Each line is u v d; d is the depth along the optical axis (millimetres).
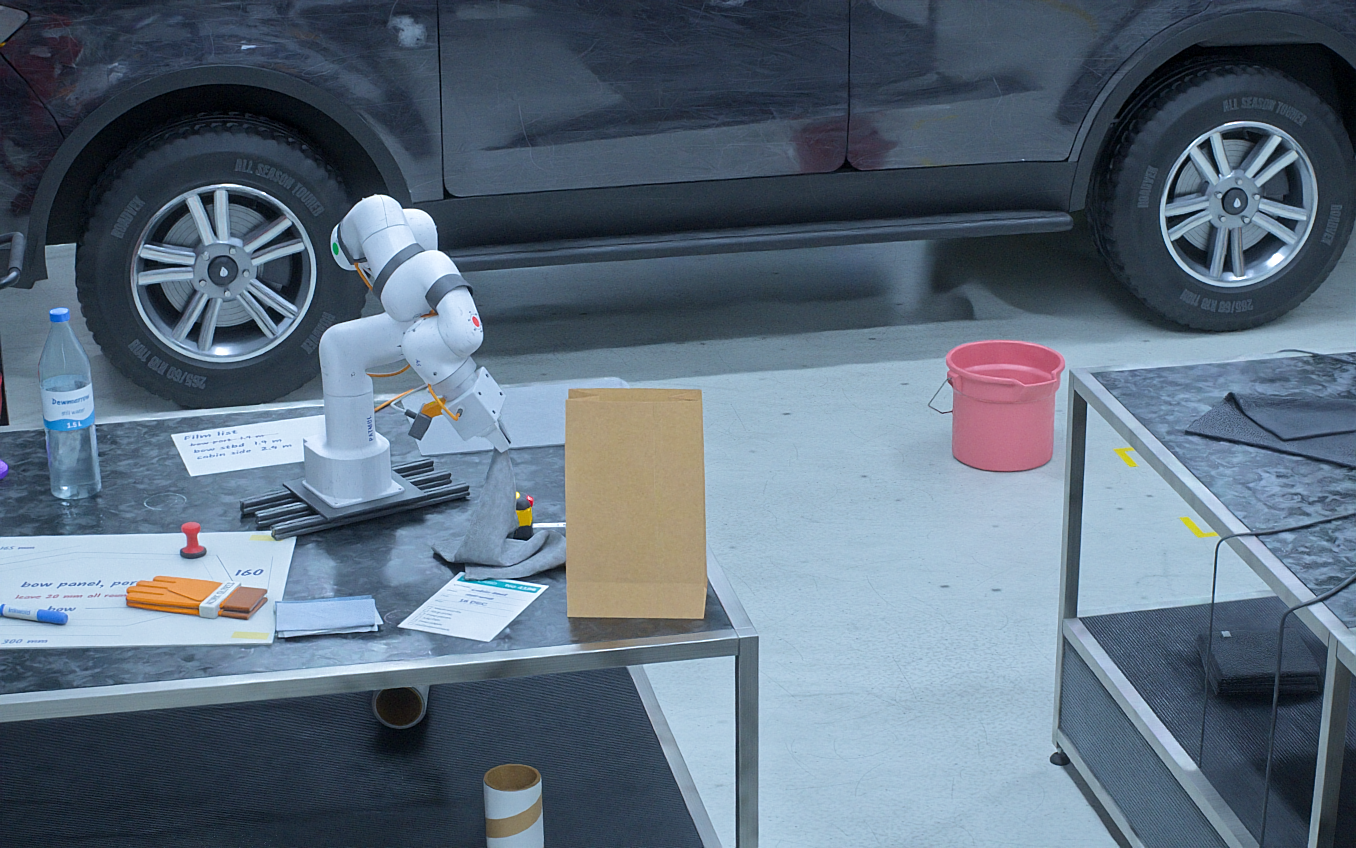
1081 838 4926
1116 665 4894
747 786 3957
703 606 3954
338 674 3763
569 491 3888
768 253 8420
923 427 6961
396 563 4129
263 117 7054
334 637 3878
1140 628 5039
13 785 4488
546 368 7427
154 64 6710
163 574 4088
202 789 4481
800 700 5489
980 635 5769
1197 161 7445
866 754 5261
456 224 7065
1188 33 7215
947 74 7153
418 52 6844
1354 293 7998
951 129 7225
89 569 4107
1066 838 4927
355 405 4252
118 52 6696
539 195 7074
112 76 6707
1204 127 7379
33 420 7093
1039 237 8561
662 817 4385
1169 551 6178
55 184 6790
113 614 3949
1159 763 4630
